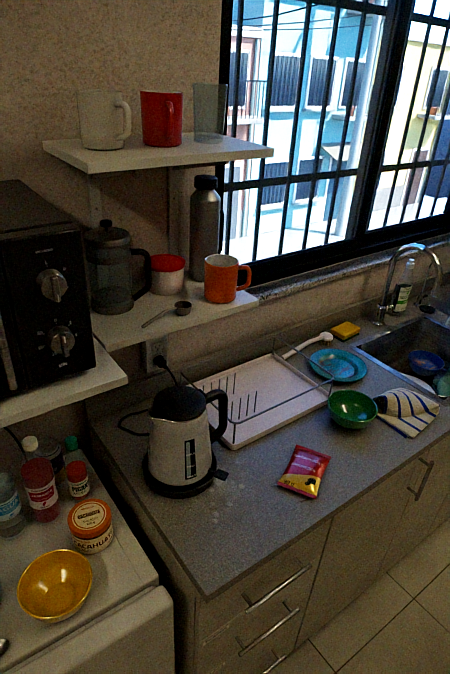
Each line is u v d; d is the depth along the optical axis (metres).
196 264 1.160
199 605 0.922
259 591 1.076
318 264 1.677
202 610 0.939
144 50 0.929
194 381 1.431
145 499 1.045
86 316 0.715
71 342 0.695
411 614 1.718
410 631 1.664
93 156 0.771
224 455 1.173
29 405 0.703
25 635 0.826
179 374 1.378
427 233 2.036
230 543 0.960
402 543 1.705
